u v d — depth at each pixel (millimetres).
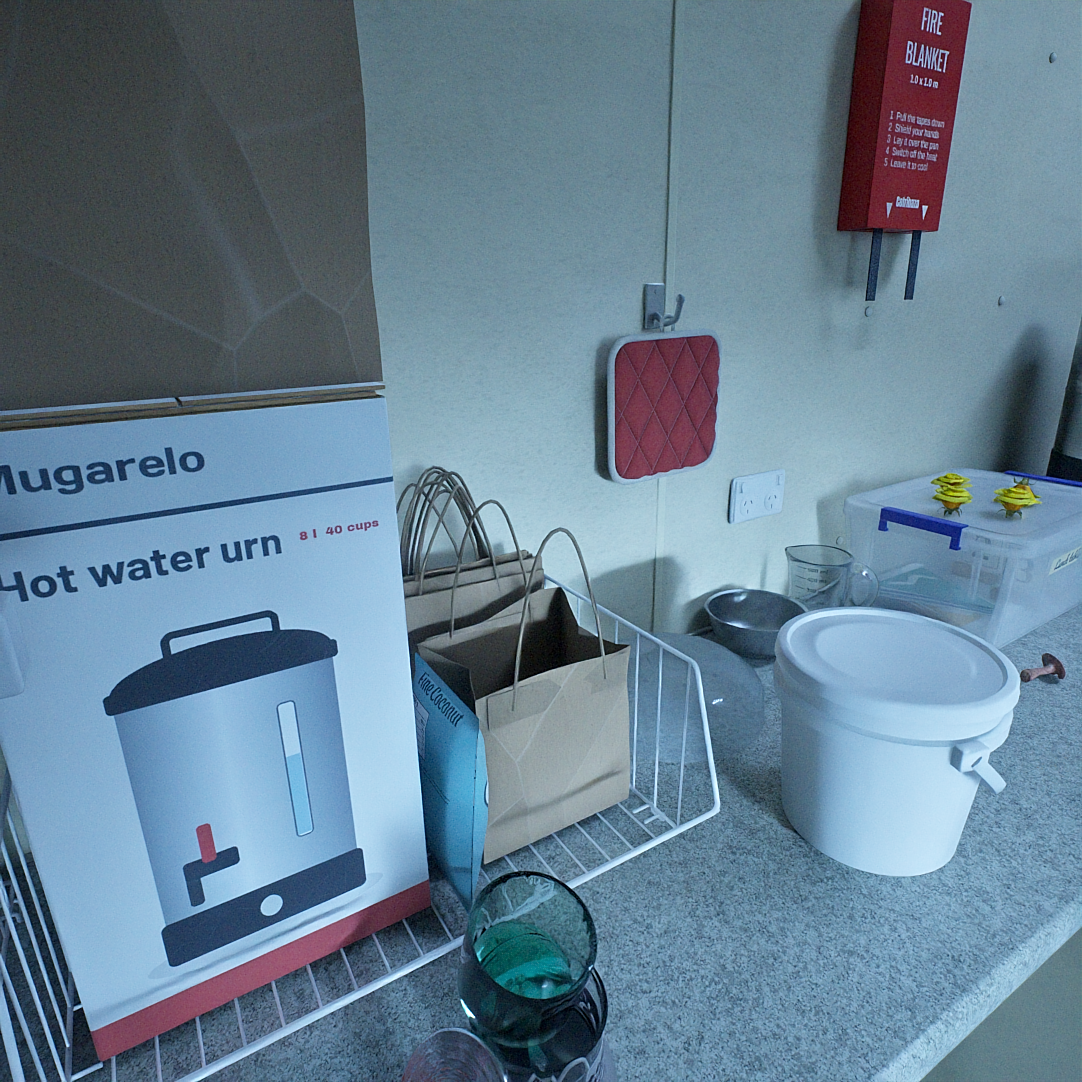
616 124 813
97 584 403
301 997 542
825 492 1200
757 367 1036
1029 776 770
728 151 906
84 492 388
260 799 491
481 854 591
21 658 197
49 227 367
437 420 794
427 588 736
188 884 480
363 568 486
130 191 380
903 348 1208
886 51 936
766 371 1048
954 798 609
